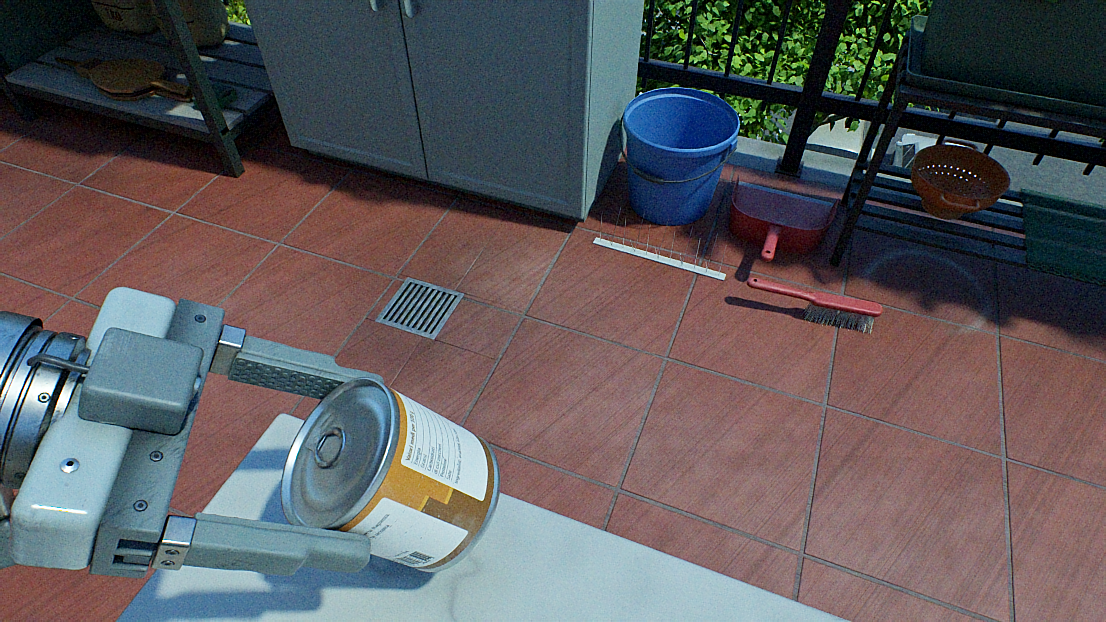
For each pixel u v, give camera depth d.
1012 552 1.186
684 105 1.762
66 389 0.264
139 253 1.697
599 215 1.791
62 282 1.630
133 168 1.932
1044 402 1.395
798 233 1.638
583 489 1.267
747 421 1.366
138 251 1.702
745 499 1.254
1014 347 1.492
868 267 1.660
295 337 1.514
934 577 1.158
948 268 1.657
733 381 1.432
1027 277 1.636
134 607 0.386
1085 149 1.617
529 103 1.523
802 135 1.820
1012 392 1.412
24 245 1.718
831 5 1.576
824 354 1.480
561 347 1.494
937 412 1.380
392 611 0.384
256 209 1.810
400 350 1.489
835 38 1.623
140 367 0.266
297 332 1.524
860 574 1.163
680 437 1.342
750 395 1.408
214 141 1.824
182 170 1.925
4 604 1.131
